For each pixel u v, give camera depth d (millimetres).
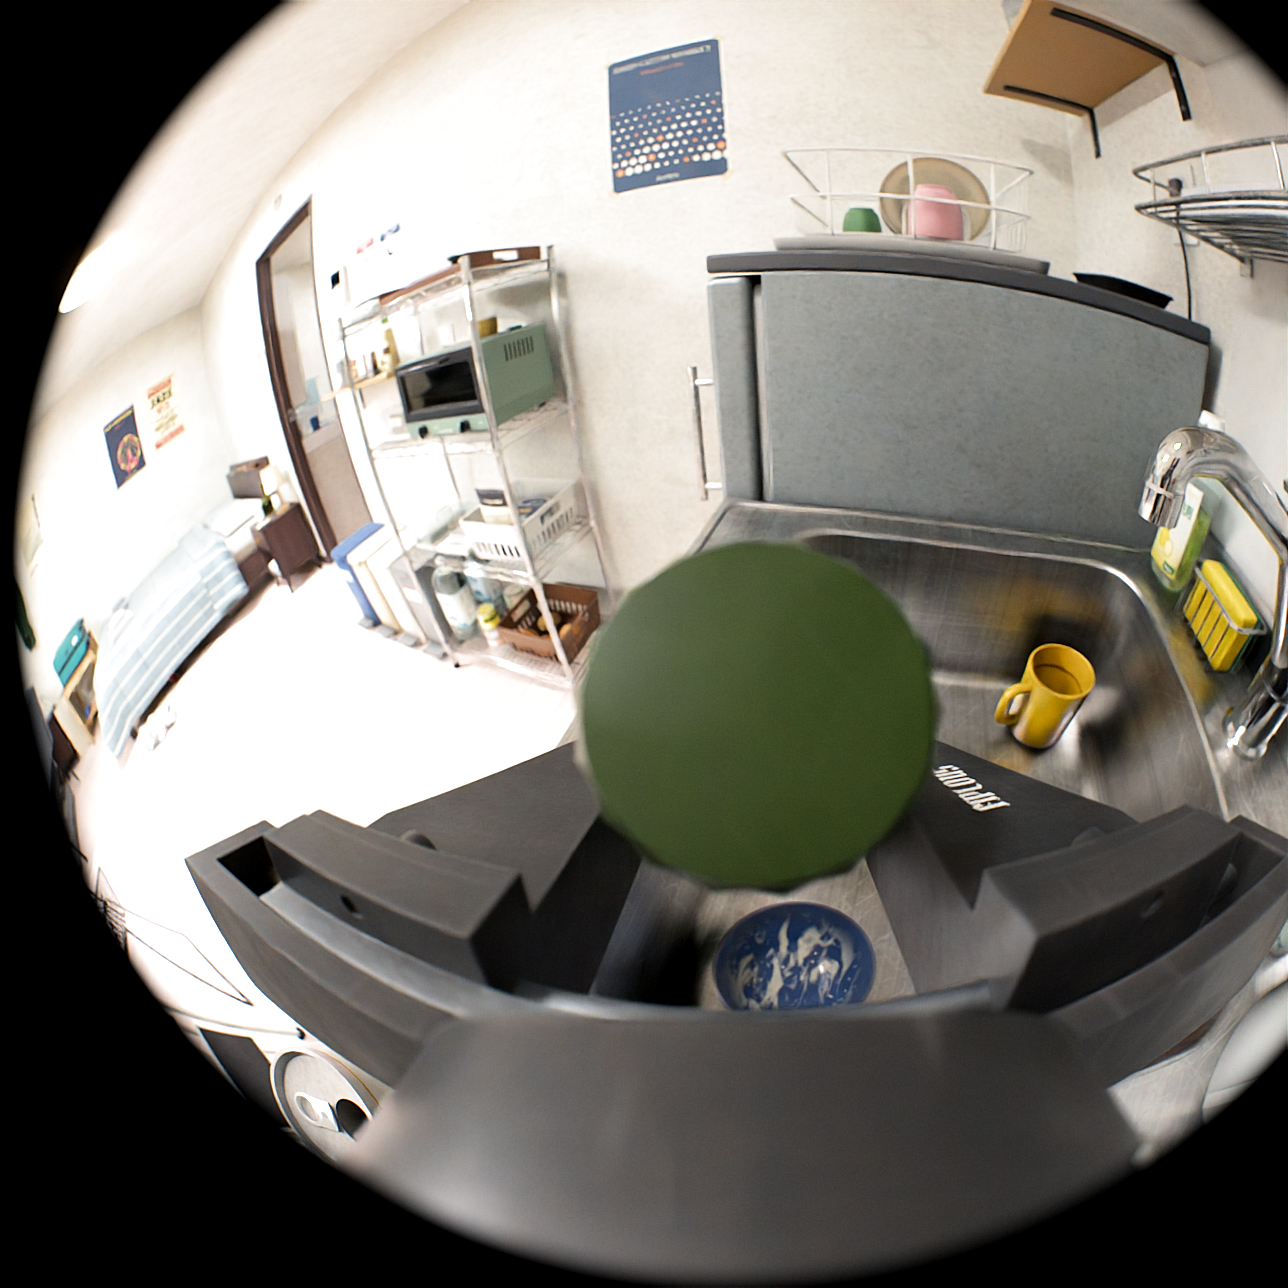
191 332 1507
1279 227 85
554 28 568
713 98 690
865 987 234
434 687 1457
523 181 881
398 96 682
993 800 66
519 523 1044
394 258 1071
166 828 557
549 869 50
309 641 1654
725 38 578
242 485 2196
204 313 1498
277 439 1828
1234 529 309
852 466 525
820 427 511
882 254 390
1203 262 281
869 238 410
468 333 1180
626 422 1219
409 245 1037
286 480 1914
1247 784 173
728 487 584
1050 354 387
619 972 194
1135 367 354
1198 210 157
